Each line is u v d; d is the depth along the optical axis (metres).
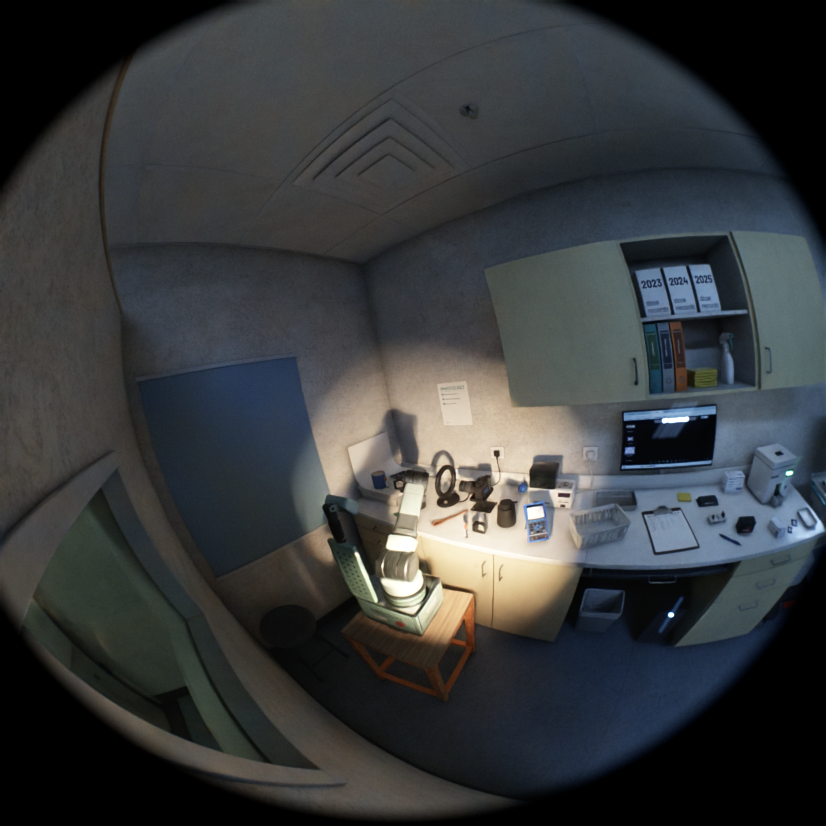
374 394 1.882
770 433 0.350
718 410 0.622
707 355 0.633
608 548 0.686
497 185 0.953
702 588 0.360
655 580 0.713
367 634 0.705
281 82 0.238
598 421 1.097
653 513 0.729
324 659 0.956
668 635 0.392
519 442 1.411
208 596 0.645
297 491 1.344
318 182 0.800
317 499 1.434
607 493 1.010
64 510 0.094
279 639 0.771
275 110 0.349
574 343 0.839
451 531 1.143
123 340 0.709
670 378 0.642
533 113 0.411
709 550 0.350
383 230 1.381
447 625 0.709
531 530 0.913
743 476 0.434
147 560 0.346
